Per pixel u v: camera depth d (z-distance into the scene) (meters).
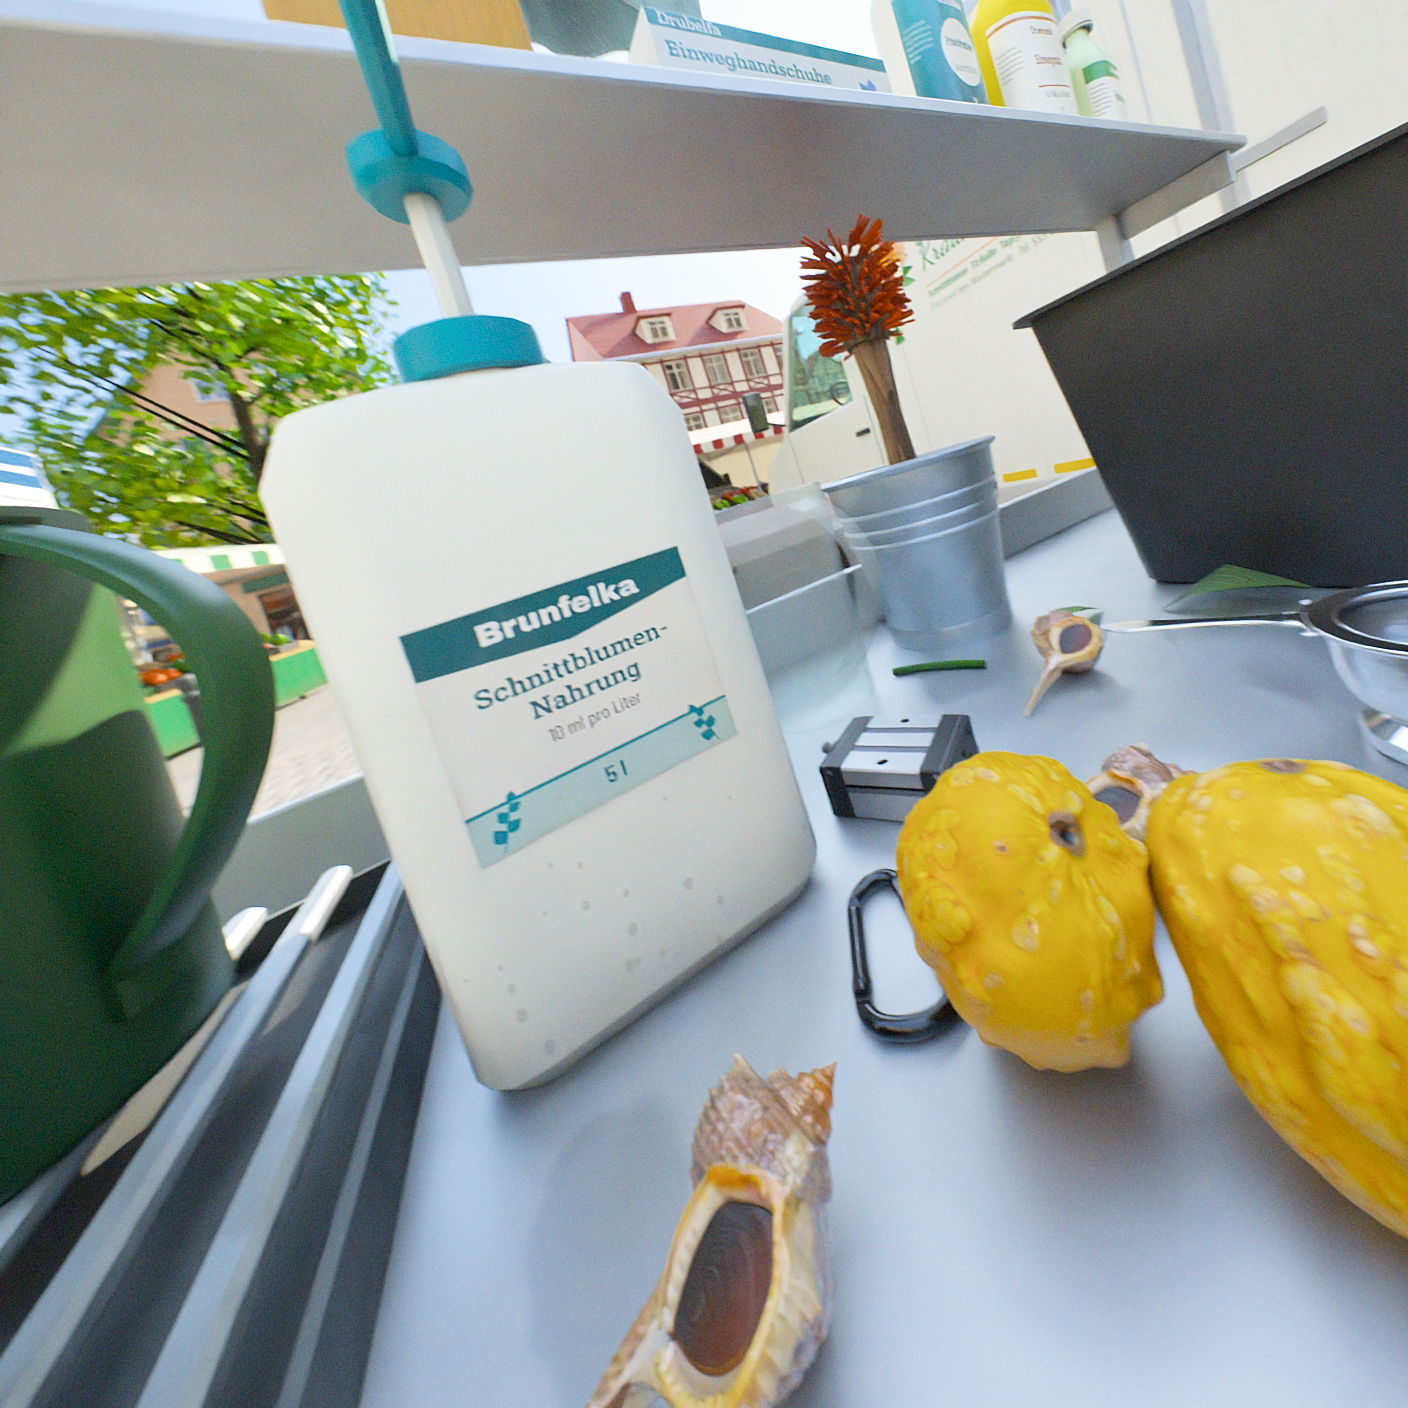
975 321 2.602
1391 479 0.273
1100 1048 0.101
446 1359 0.110
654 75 0.279
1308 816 0.102
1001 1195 0.109
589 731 0.168
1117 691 0.276
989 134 0.424
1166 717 0.243
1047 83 0.529
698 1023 0.166
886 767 0.227
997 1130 0.119
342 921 0.275
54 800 0.162
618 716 0.172
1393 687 0.173
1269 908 0.095
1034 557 0.578
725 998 0.171
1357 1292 0.086
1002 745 0.260
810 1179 0.100
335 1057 0.159
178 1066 0.209
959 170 0.467
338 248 0.328
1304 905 0.093
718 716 0.187
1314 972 0.088
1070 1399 0.084
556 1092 0.157
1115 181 0.600
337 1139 0.160
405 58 0.228
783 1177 0.099
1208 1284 0.091
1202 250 0.299
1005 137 0.436
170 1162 0.141
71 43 0.186
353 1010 0.175
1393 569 0.287
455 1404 0.103
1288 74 1.484
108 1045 0.159
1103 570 0.469
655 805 0.175
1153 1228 0.099
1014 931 0.104
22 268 0.273
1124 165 0.564
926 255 2.740
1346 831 0.098
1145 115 1.789
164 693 6.090
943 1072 0.133
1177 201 0.657
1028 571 0.533
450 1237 0.130
